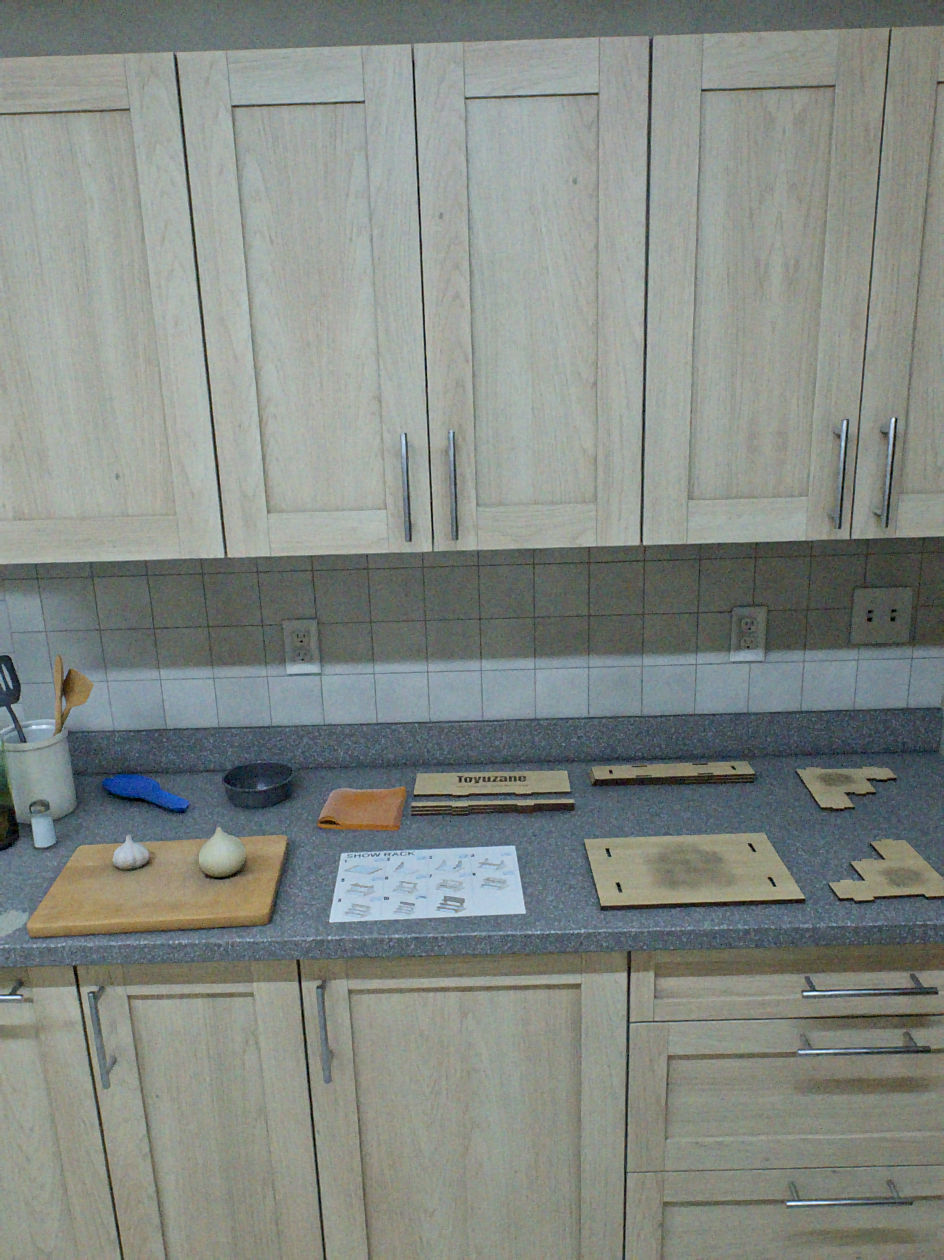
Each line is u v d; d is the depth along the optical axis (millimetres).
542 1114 1591
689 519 1583
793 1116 1592
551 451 1560
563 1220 1651
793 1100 1583
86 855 1671
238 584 1946
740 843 1670
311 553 1598
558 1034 1548
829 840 1689
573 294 1494
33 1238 1662
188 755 2035
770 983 1522
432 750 2031
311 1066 1556
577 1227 1655
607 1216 1639
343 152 1440
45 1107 1588
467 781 1945
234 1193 1636
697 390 1534
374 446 1558
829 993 1468
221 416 1537
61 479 1573
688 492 1578
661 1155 1604
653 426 1541
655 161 1435
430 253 1471
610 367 1517
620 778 1912
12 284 1491
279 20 1677
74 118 1427
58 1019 1531
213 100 1413
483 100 1420
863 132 1425
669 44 1393
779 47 1394
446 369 1517
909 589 1942
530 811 1818
